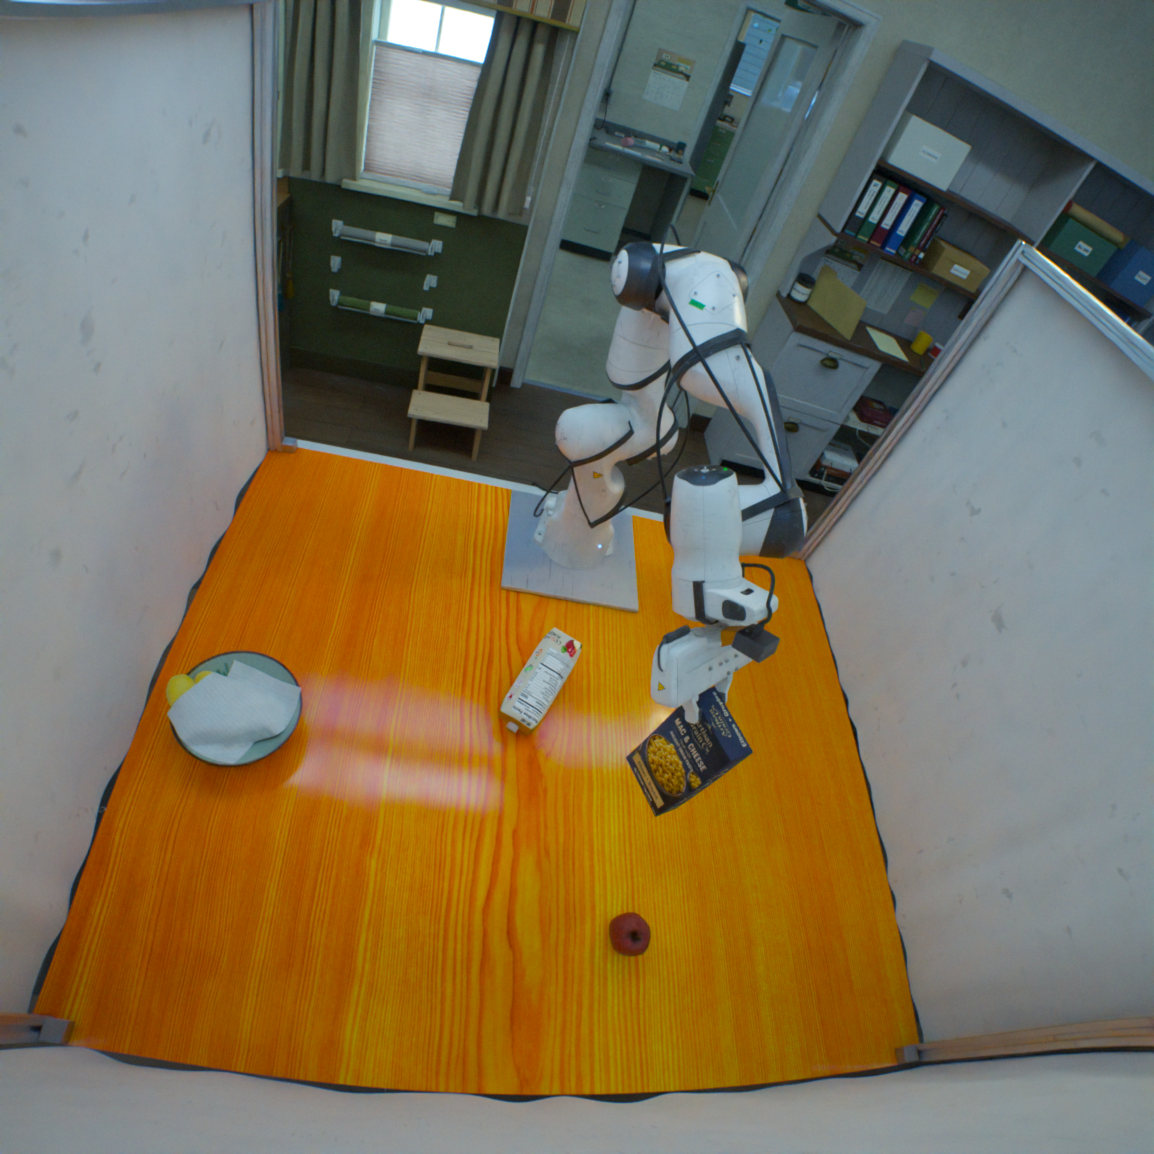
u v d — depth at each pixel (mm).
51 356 560
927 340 2761
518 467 2811
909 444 1311
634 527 1553
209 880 819
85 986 678
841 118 2167
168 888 793
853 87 2067
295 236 2357
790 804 1178
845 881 1102
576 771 1103
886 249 2356
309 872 872
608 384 3481
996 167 2225
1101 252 2259
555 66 1904
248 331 1096
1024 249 973
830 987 964
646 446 1167
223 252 910
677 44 3883
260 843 875
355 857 906
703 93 4156
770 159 2513
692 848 1069
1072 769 806
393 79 1944
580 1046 821
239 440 1205
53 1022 624
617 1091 792
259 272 1048
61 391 593
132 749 895
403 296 2599
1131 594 758
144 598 906
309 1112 471
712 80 4066
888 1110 443
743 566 785
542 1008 843
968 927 917
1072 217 2185
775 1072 855
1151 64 1911
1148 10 1805
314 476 1364
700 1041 864
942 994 922
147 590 909
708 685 786
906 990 989
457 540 1364
